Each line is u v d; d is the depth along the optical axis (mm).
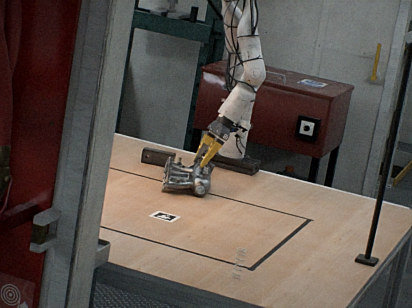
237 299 2883
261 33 5694
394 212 3944
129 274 2975
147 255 3089
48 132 2219
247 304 2875
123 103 6009
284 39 5660
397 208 4003
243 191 3882
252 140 5210
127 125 6023
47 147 2225
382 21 5486
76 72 2190
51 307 2284
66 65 2181
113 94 2231
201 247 3232
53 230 2262
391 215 3900
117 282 3003
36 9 2182
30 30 2194
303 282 3087
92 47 2157
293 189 4018
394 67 5493
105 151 2262
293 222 3624
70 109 2208
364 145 5621
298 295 2982
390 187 7419
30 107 2222
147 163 4019
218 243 3293
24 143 2240
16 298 2308
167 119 5943
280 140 5166
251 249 3290
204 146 3857
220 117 3796
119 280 3012
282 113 5141
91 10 2145
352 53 5559
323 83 5348
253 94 3825
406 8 5424
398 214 3928
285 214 3697
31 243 2189
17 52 2042
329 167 5526
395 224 3798
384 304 4054
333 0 5548
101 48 2151
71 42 2170
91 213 2269
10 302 2314
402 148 8714
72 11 2158
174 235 3296
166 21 5533
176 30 5524
